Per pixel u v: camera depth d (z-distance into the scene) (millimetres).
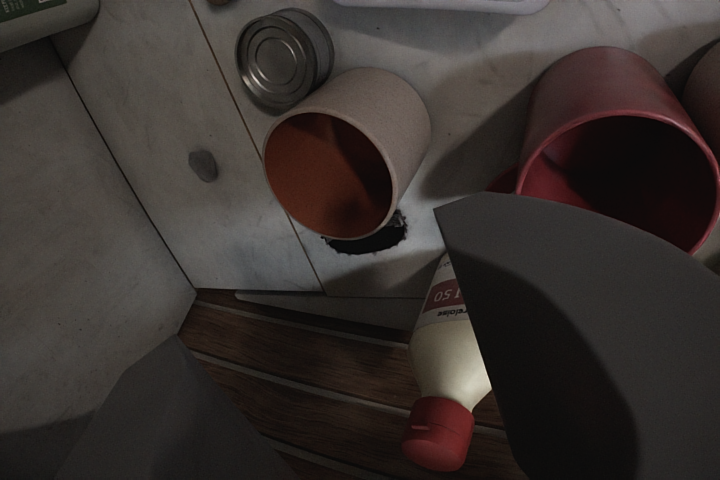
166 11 295
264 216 381
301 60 250
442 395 212
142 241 448
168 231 457
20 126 337
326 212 264
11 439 305
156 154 392
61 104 372
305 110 205
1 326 312
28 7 256
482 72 239
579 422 50
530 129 181
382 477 326
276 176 248
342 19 252
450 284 280
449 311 257
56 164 367
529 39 219
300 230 373
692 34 183
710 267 246
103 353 394
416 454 200
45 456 328
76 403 362
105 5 313
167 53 318
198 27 293
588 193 231
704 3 173
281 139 245
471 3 175
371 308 397
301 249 387
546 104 179
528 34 217
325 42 257
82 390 370
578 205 222
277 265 414
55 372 349
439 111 263
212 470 59
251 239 407
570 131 234
